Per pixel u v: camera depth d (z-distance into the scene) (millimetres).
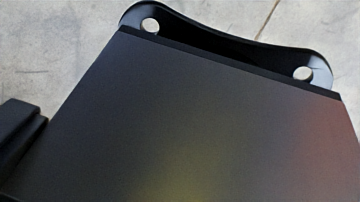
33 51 1461
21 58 1465
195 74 118
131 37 130
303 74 1743
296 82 128
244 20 1556
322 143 101
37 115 87
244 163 88
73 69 1525
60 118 88
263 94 116
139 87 106
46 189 70
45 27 1425
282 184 84
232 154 90
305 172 89
